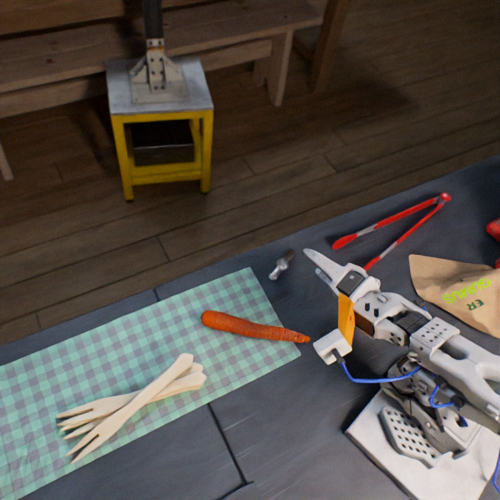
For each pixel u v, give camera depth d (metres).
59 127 2.202
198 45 1.924
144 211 1.956
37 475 0.563
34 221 1.866
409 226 0.856
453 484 0.585
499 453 0.585
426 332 0.520
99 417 0.596
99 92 2.007
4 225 1.842
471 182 0.941
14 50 1.775
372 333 0.553
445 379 0.495
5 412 0.601
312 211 2.037
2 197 1.924
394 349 0.706
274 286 0.752
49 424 0.597
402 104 2.557
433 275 0.783
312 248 0.806
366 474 0.599
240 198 2.044
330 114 2.451
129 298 0.715
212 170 2.130
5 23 1.558
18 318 1.624
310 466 0.598
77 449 0.584
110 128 2.232
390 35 2.979
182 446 0.597
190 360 0.620
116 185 2.020
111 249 1.821
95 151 2.131
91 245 1.823
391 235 0.839
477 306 0.716
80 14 1.647
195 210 1.979
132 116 1.617
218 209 1.994
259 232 1.940
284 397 0.647
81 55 1.798
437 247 0.832
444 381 0.492
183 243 1.869
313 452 0.608
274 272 0.746
